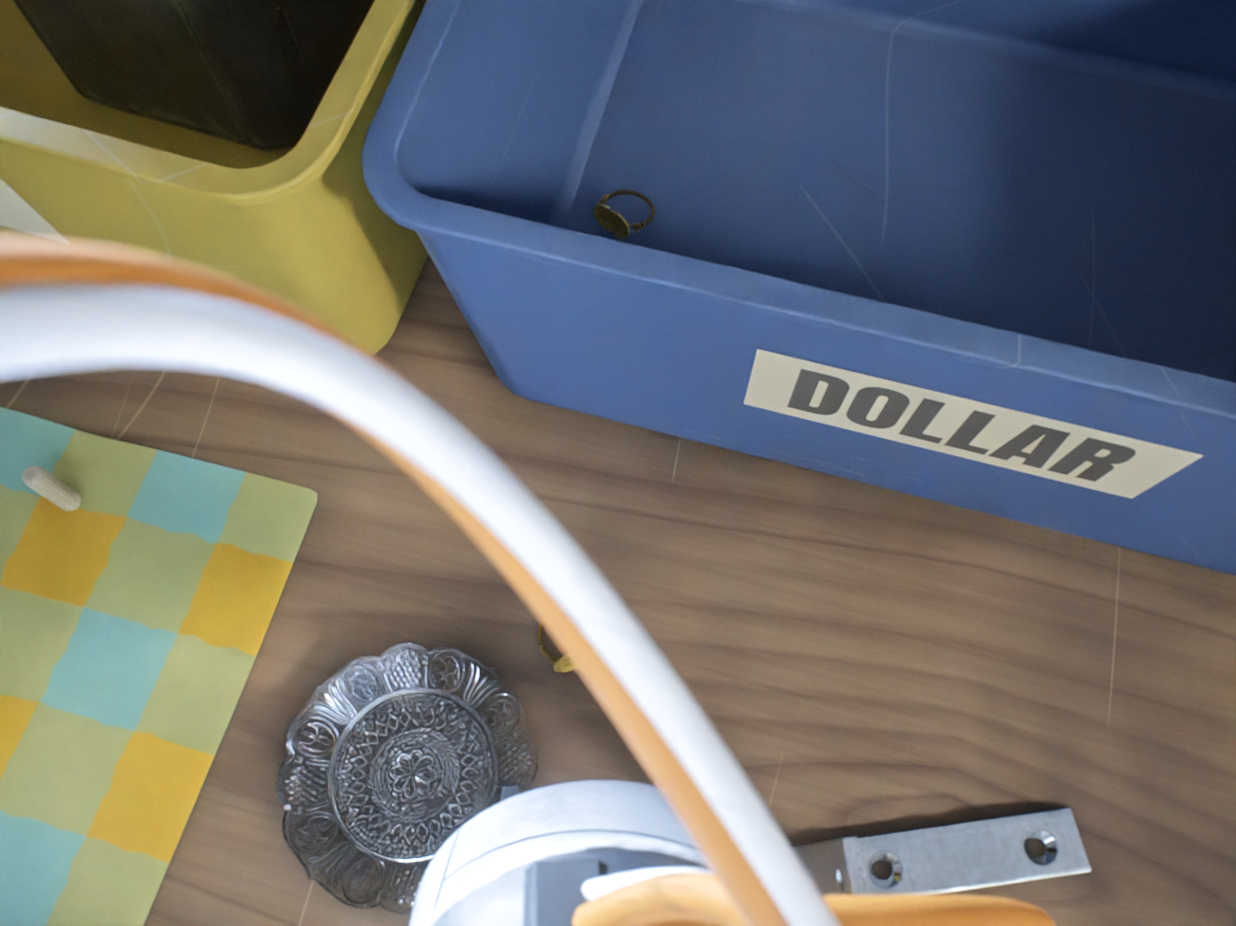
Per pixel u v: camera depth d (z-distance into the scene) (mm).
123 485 391
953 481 361
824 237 431
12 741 355
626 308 299
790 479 395
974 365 275
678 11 479
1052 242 430
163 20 386
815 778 353
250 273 340
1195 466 297
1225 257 427
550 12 380
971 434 317
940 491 374
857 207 437
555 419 405
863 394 310
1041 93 460
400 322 421
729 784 99
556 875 143
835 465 378
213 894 339
